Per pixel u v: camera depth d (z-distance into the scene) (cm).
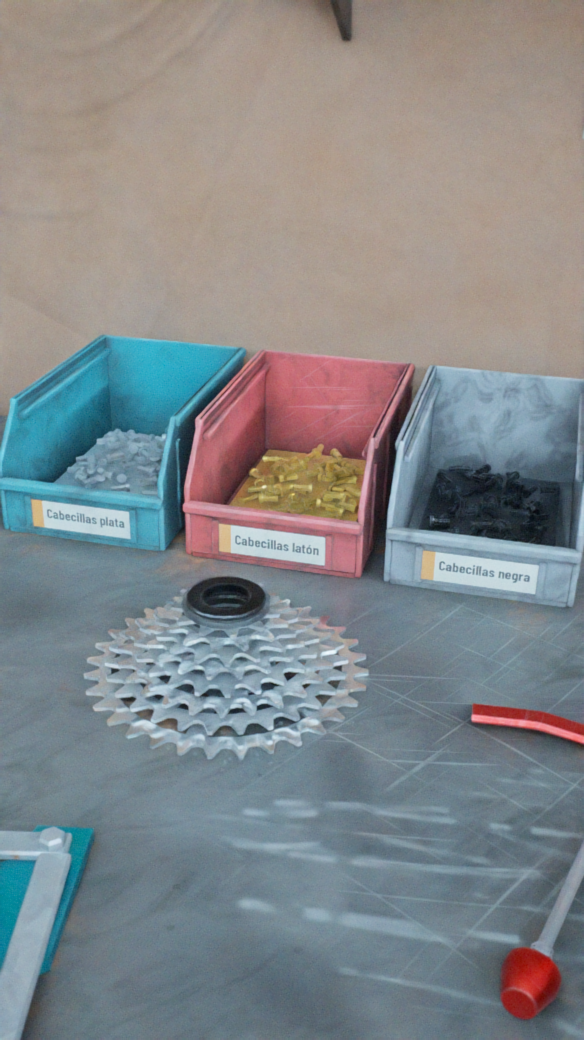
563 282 68.0
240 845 41.2
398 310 71.4
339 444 73.5
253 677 48.4
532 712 47.5
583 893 39.3
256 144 69.0
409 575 58.6
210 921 37.9
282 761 45.7
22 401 63.7
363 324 72.4
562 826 42.4
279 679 48.3
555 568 56.2
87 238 74.7
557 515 64.0
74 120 71.2
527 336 70.0
